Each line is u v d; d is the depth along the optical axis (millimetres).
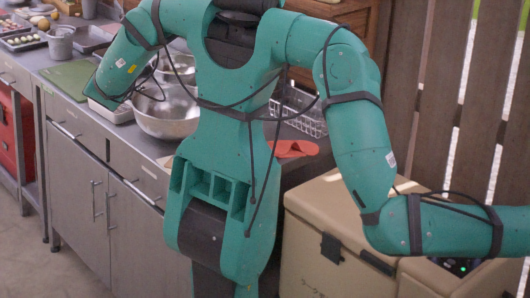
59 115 2396
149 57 1387
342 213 1648
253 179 1181
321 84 1061
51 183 2585
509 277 1533
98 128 2079
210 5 1238
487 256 960
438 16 1789
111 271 2262
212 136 1244
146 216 1980
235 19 1215
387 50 1973
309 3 1840
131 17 1342
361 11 1901
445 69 1800
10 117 2936
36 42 2807
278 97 2278
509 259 1500
